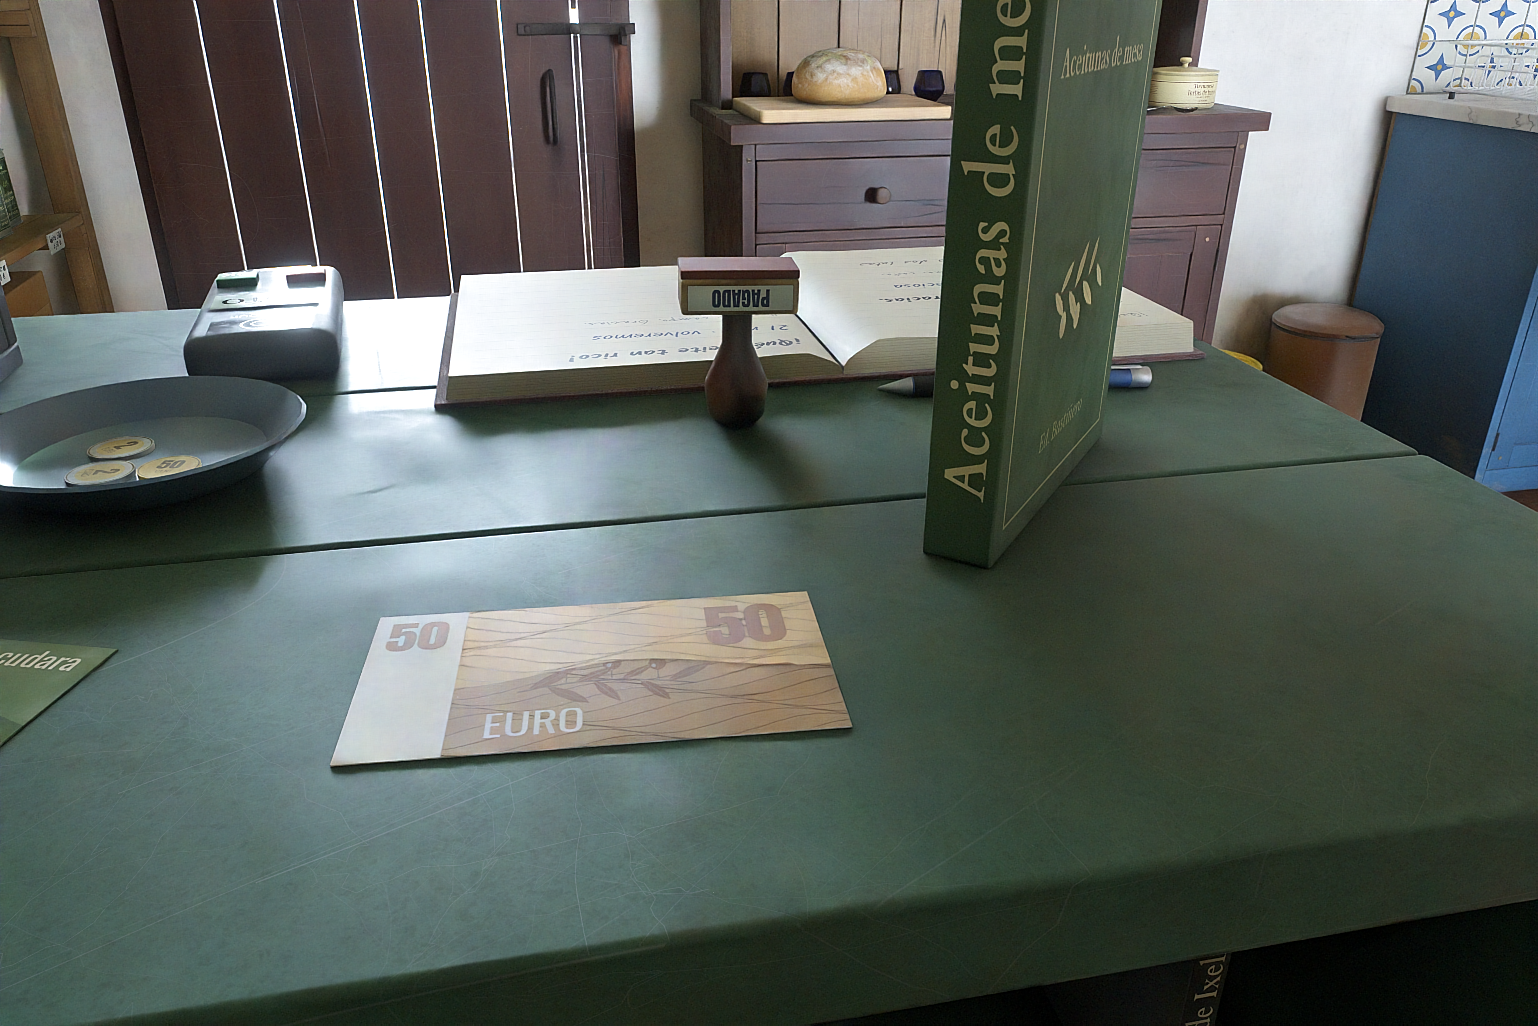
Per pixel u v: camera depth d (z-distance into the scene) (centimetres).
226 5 214.2
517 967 23.9
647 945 24.4
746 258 51.0
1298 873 27.7
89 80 217.9
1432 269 267.2
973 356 37.0
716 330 61.7
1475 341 256.8
